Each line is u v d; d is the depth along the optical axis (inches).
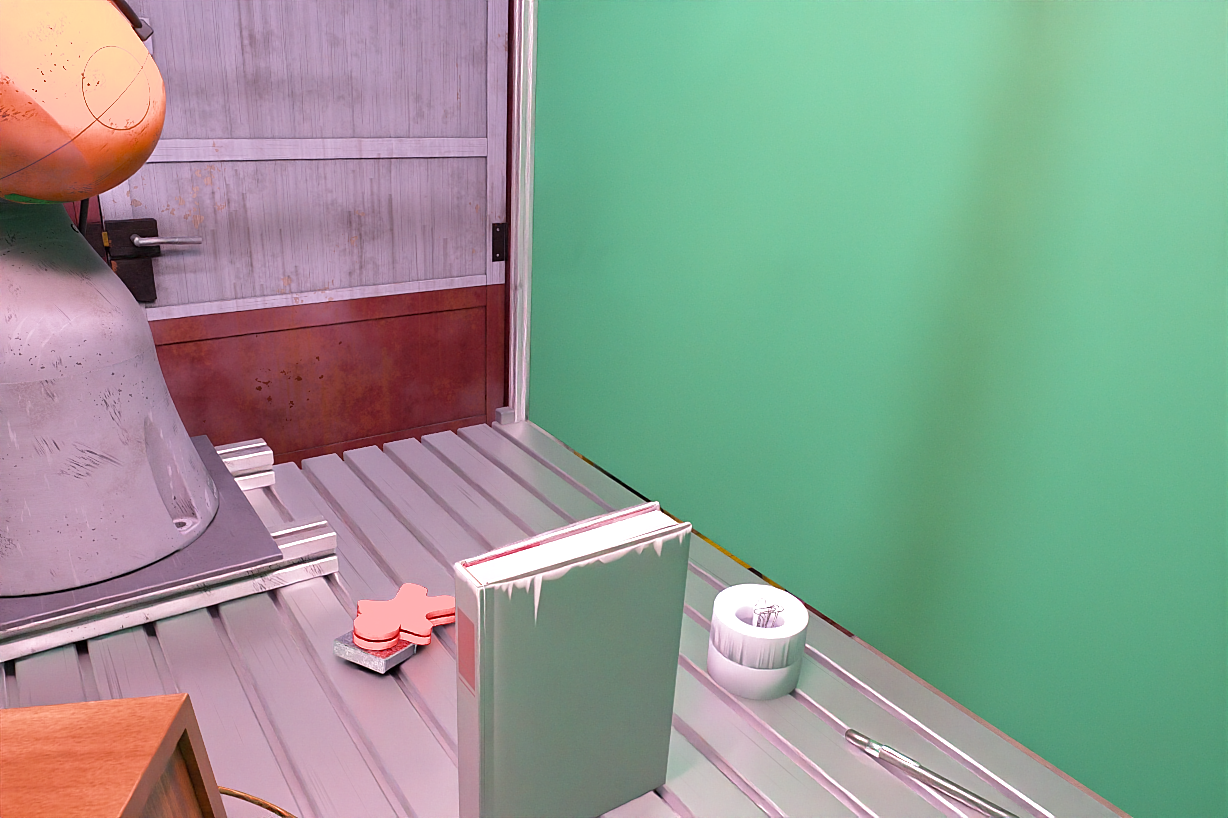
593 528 19.37
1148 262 19.52
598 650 19.14
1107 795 22.46
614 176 35.38
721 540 33.79
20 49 20.50
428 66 71.43
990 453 23.65
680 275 33.07
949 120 22.93
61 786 12.93
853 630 28.91
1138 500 20.60
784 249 28.54
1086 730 22.66
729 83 29.25
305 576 30.06
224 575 28.31
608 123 35.10
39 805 12.58
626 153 34.48
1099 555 21.61
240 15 62.17
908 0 23.28
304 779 21.83
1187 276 18.90
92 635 26.42
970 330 23.52
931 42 22.95
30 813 12.45
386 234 74.11
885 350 25.94
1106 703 22.09
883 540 27.23
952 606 25.51
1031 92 21.01
